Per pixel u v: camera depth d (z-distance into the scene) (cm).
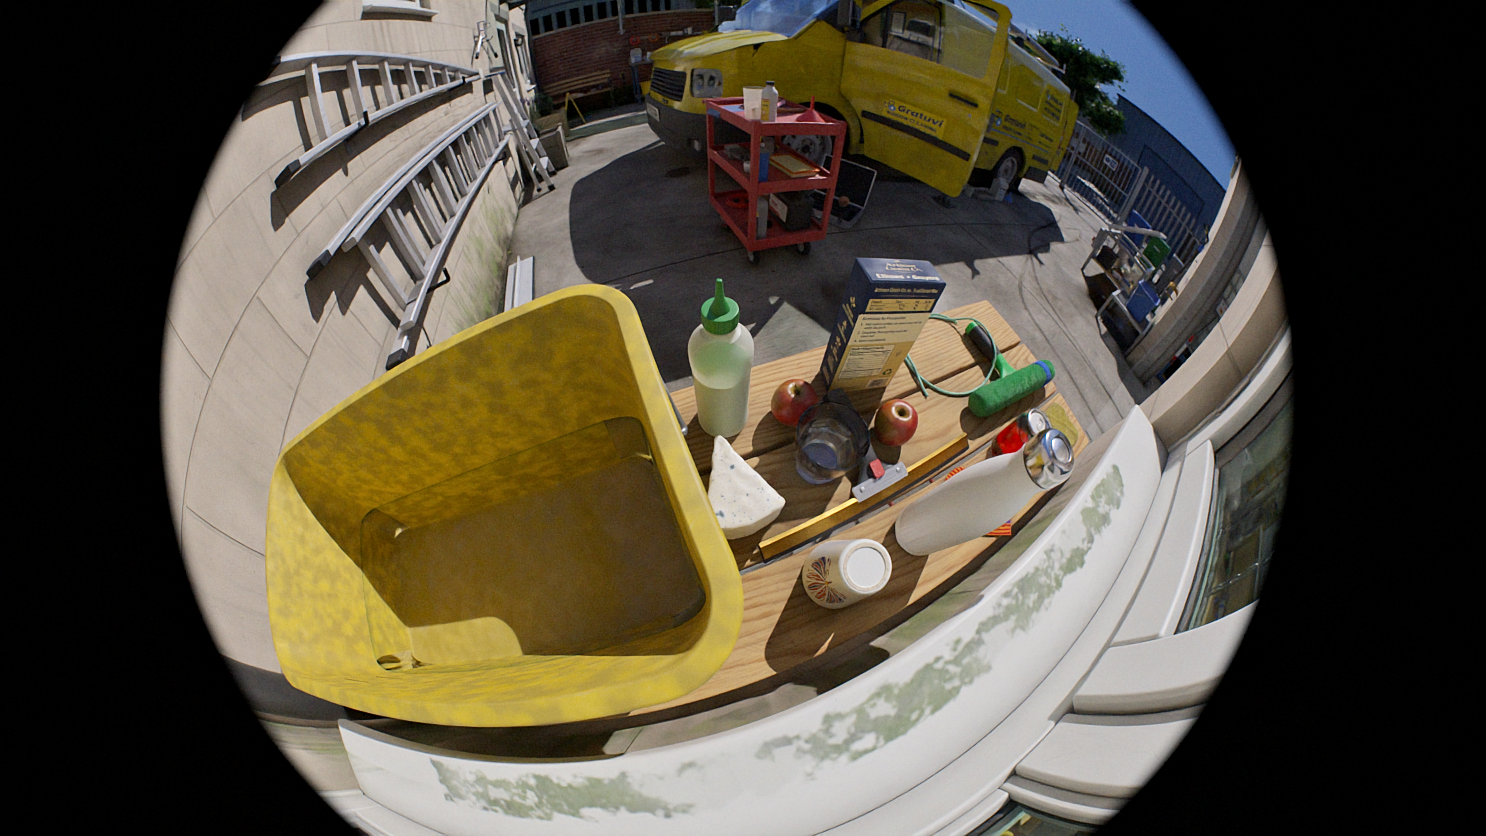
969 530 25.3
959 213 238.7
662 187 239.3
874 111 164.1
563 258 191.0
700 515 14.7
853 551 29.1
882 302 34.6
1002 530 37.4
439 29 60.6
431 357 20.0
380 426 21.1
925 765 11.9
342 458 20.3
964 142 135.9
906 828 6.8
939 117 136.3
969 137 131.1
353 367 53.1
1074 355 153.6
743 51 135.1
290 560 11.9
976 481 24.3
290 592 9.9
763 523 36.9
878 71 139.0
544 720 9.3
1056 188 406.3
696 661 11.4
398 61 40.1
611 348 26.4
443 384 22.2
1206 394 13.6
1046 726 8.2
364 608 20.1
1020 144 224.6
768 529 40.0
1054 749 5.7
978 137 126.6
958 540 27.6
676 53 159.6
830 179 139.2
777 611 34.8
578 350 26.4
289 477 15.4
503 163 204.7
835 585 29.1
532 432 31.1
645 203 224.6
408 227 74.9
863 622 33.5
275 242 20.6
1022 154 244.2
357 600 19.7
